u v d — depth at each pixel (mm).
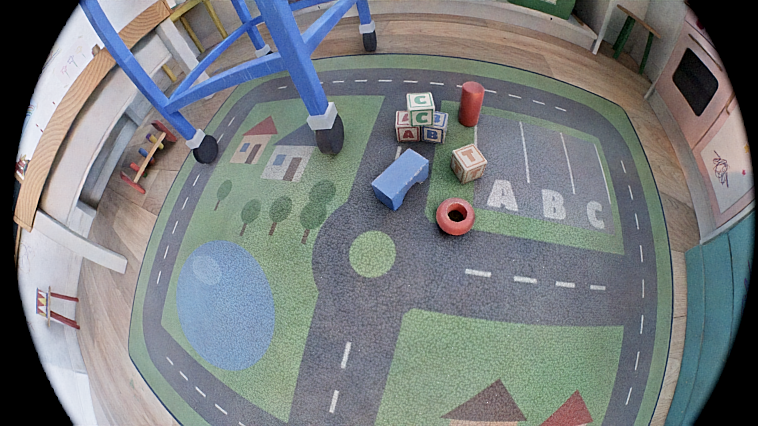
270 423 227
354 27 676
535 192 318
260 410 236
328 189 372
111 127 301
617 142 330
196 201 422
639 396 127
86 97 156
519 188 325
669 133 302
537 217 302
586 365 197
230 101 582
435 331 265
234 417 229
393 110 427
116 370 255
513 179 332
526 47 515
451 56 501
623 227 262
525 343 236
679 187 251
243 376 261
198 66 338
